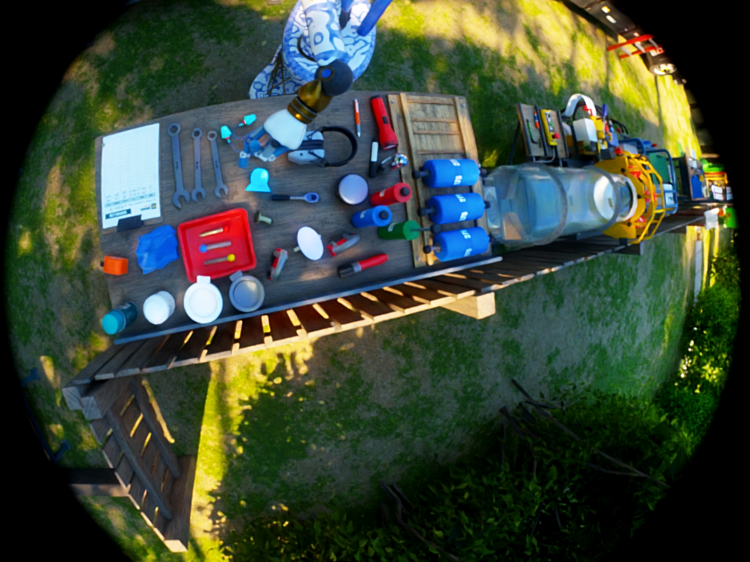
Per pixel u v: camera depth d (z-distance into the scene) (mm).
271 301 964
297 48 923
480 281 1387
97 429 804
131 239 790
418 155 1067
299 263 983
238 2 1363
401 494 2039
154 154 780
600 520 1301
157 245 786
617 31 2263
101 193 728
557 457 1580
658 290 3414
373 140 1007
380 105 974
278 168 928
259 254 938
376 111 981
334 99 959
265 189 914
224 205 885
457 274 1611
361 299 1407
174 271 851
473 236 1068
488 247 1205
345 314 1204
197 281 811
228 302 919
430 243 1115
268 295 959
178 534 919
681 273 3925
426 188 1089
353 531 1483
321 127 878
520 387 2238
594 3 1883
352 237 962
